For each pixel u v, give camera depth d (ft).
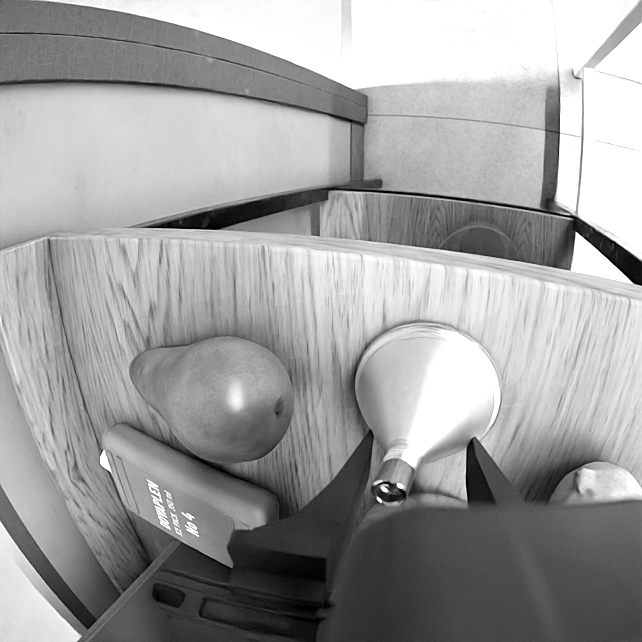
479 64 2.619
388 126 3.144
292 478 0.799
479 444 0.518
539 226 1.897
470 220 2.048
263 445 0.572
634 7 0.874
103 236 0.784
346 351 0.638
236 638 0.821
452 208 2.064
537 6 2.167
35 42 0.680
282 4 2.988
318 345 0.654
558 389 0.516
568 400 0.514
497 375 0.535
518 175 2.863
